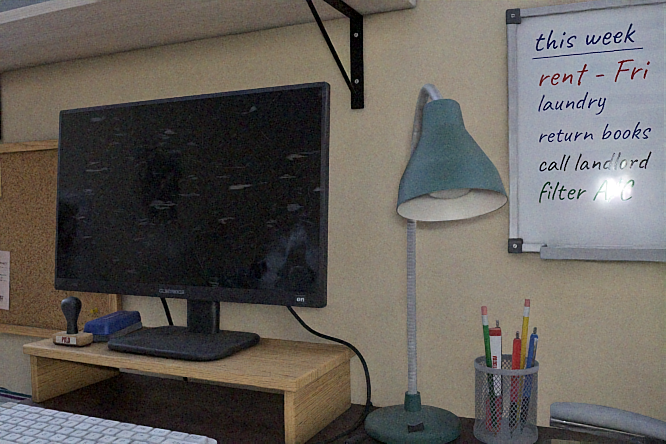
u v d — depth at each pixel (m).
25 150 1.295
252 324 1.099
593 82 0.844
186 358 0.834
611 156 0.838
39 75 1.295
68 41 1.104
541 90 0.873
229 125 0.866
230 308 1.117
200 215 0.882
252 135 0.850
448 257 0.949
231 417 0.877
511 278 0.911
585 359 0.873
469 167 0.581
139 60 1.181
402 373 0.987
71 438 0.740
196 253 0.883
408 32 0.960
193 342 0.894
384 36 0.976
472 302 0.937
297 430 0.759
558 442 0.740
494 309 0.923
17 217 1.322
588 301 0.868
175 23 1.013
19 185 1.315
